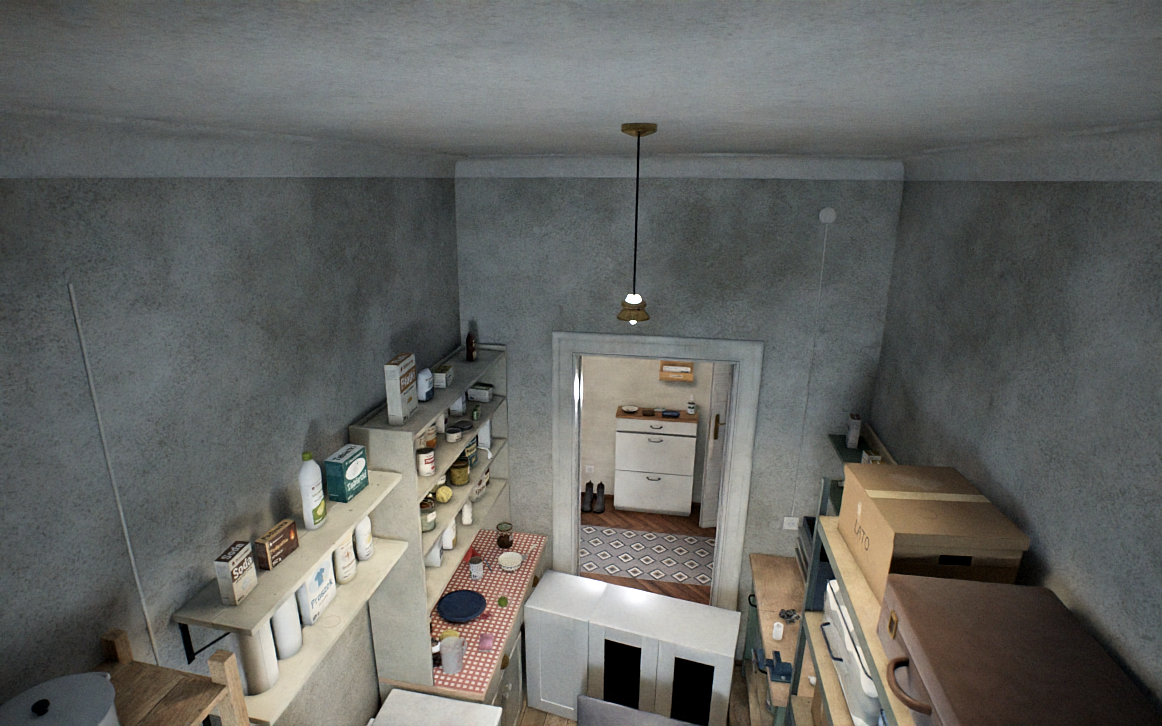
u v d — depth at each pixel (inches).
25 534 46.57
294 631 72.08
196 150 61.16
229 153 65.91
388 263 106.10
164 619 60.77
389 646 105.02
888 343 121.72
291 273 79.26
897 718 54.45
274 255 75.61
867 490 75.55
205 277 64.40
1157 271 52.01
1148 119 45.90
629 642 125.21
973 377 85.30
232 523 70.40
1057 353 66.02
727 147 97.34
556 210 131.75
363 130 64.86
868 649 63.07
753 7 18.96
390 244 106.40
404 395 97.87
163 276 58.89
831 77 31.36
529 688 139.50
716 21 20.73
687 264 129.45
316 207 83.86
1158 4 17.28
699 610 130.41
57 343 48.56
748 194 123.24
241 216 69.29
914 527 67.16
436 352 129.93
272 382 76.63
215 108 43.54
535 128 64.34
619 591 136.86
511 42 24.14
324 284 87.01
